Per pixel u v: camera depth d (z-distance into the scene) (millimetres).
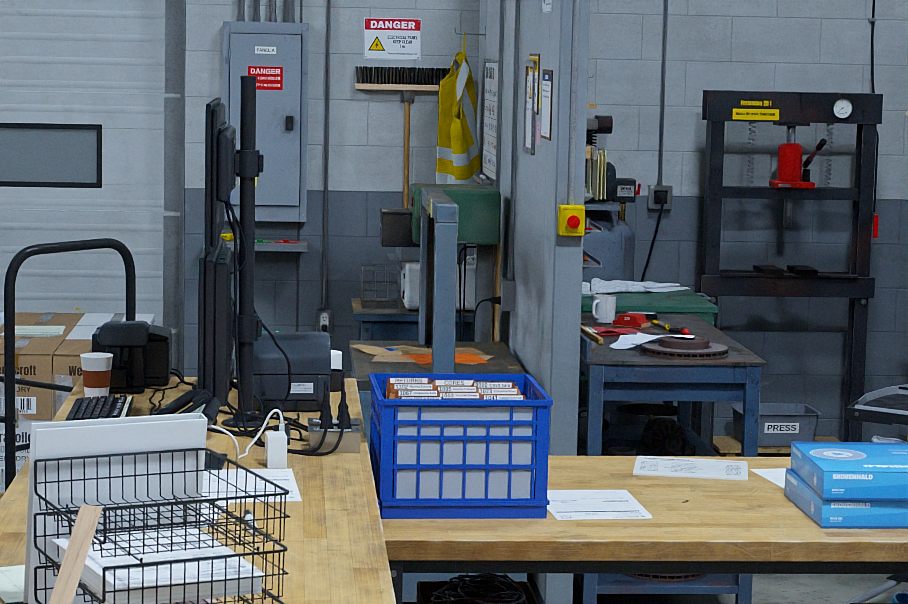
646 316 7362
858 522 4478
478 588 4956
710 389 6420
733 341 6814
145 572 2875
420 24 8924
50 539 3106
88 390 4969
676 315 7466
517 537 4333
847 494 4458
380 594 3263
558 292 6247
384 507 4475
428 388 4696
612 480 4934
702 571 4398
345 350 9079
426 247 7237
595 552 4324
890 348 9258
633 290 7999
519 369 6764
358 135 8966
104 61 9134
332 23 8899
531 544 4312
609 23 8986
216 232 4410
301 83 8824
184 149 8918
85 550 2603
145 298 9221
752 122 8758
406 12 8916
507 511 4504
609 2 8974
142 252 9195
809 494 4575
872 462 4549
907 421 6205
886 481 4458
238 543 2863
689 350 6419
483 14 8754
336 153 8969
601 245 8529
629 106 9037
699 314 7624
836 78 9089
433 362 6532
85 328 8322
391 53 8930
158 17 9129
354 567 3430
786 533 4422
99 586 2867
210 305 4393
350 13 8899
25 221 9143
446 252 6489
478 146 8916
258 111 8811
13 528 3654
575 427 6303
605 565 4381
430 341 7278
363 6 8899
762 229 9148
